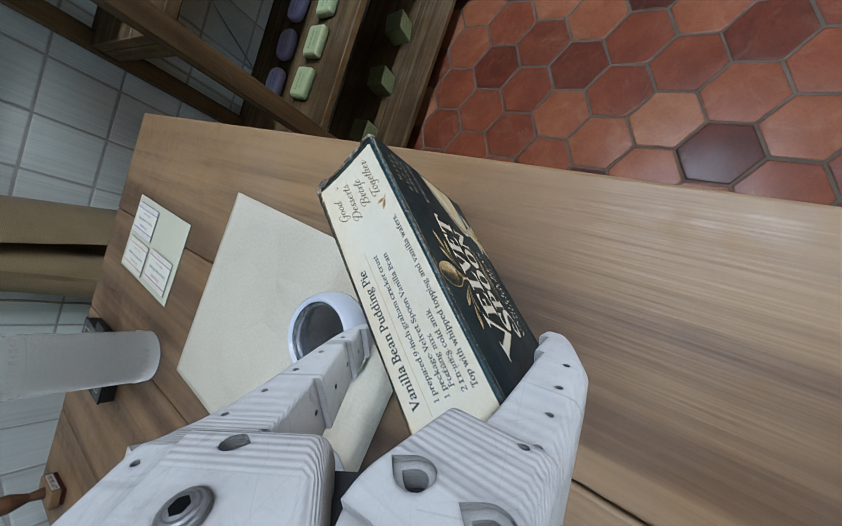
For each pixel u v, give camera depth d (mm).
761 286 123
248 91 657
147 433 347
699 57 844
